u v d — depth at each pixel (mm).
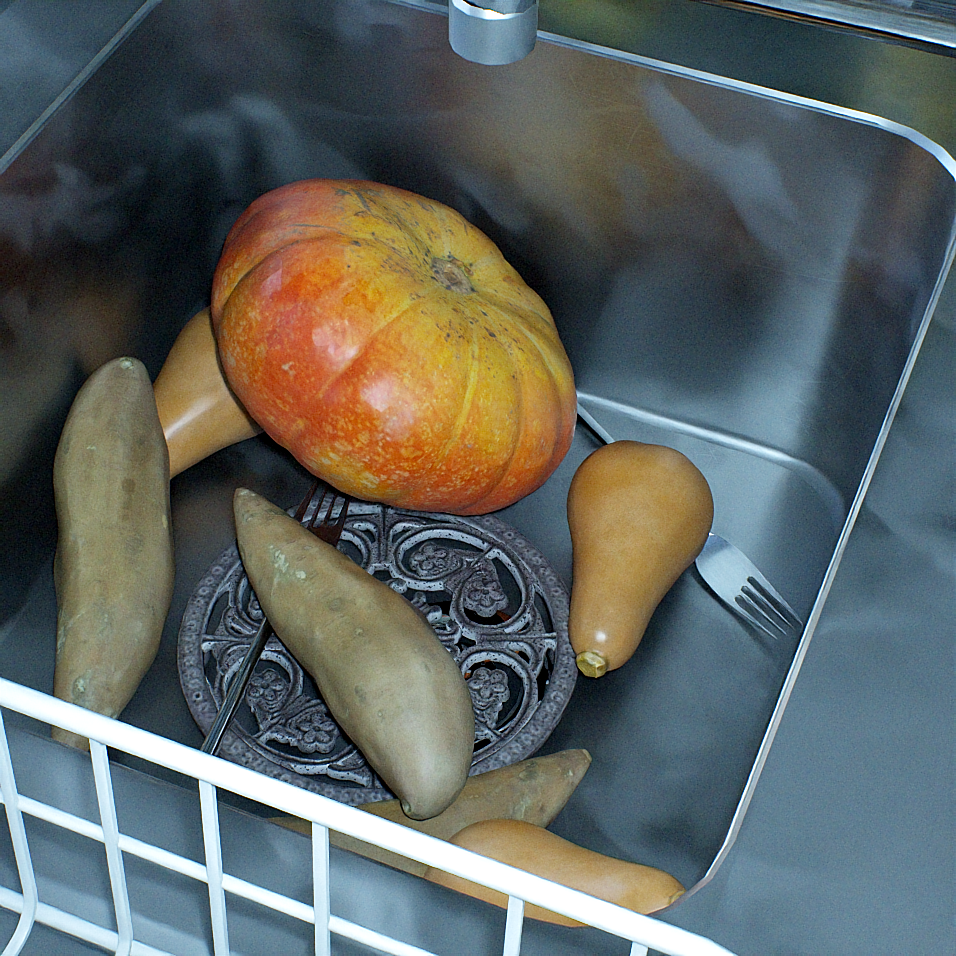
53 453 894
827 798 595
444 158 929
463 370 828
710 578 911
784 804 594
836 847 584
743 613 896
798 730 612
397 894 570
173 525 931
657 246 914
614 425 981
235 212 982
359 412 814
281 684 846
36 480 885
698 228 897
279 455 963
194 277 981
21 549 889
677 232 904
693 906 570
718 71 845
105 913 565
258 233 852
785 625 897
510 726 834
